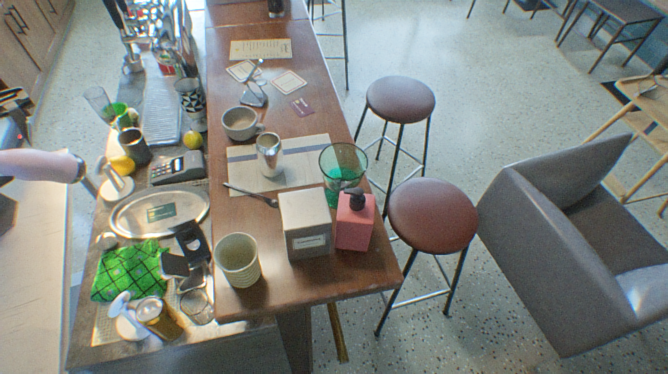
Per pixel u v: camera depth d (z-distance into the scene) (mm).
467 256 2041
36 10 2739
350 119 2689
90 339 884
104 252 1002
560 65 3173
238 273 718
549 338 1475
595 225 1595
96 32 3288
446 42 3343
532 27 3543
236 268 803
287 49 1327
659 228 2187
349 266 823
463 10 3707
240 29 1401
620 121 2756
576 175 1531
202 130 1304
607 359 1734
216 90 1179
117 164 1136
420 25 3510
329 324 1797
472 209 1321
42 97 2743
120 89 1445
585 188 1576
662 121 1603
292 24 1433
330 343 1744
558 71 3119
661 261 1524
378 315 1830
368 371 1675
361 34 3386
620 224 1604
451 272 1981
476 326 1811
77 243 2025
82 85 2840
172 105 1364
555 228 1322
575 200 1606
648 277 1269
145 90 1412
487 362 1712
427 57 3192
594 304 1225
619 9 2858
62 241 1039
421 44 3312
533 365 1646
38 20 2744
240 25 1424
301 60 1290
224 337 904
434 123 2687
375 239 866
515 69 3120
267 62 1278
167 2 1096
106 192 1130
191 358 985
